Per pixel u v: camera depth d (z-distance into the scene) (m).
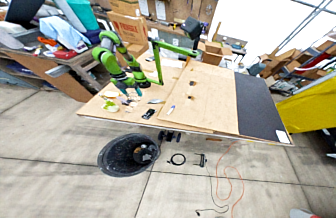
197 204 1.164
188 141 1.598
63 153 1.216
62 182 1.068
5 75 1.291
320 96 1.240
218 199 1.227
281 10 2.076
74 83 1.232
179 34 2.089
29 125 1.325
